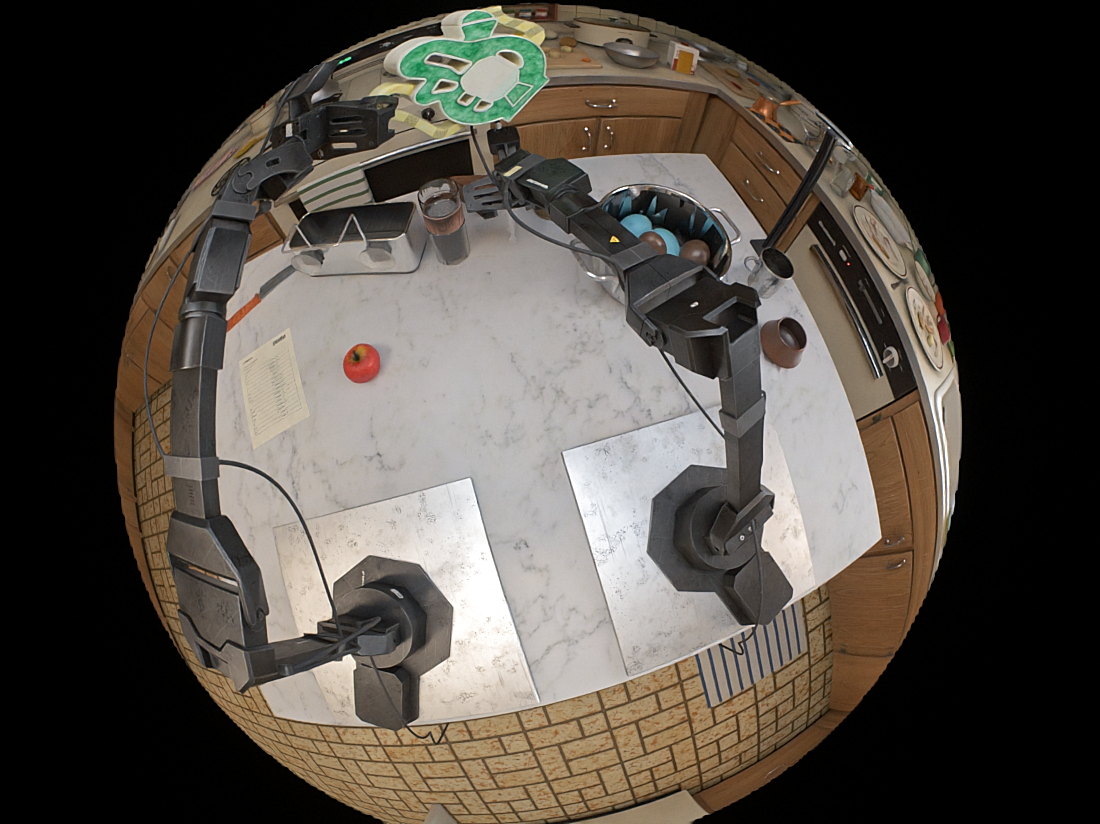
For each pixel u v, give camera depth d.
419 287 0.758
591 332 0.734
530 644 0.601
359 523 0.633
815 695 1.224
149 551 1.338
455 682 0.569
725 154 1.192
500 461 0.676
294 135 0.220
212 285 0.177
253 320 0.748
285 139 0.223
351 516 0.635
